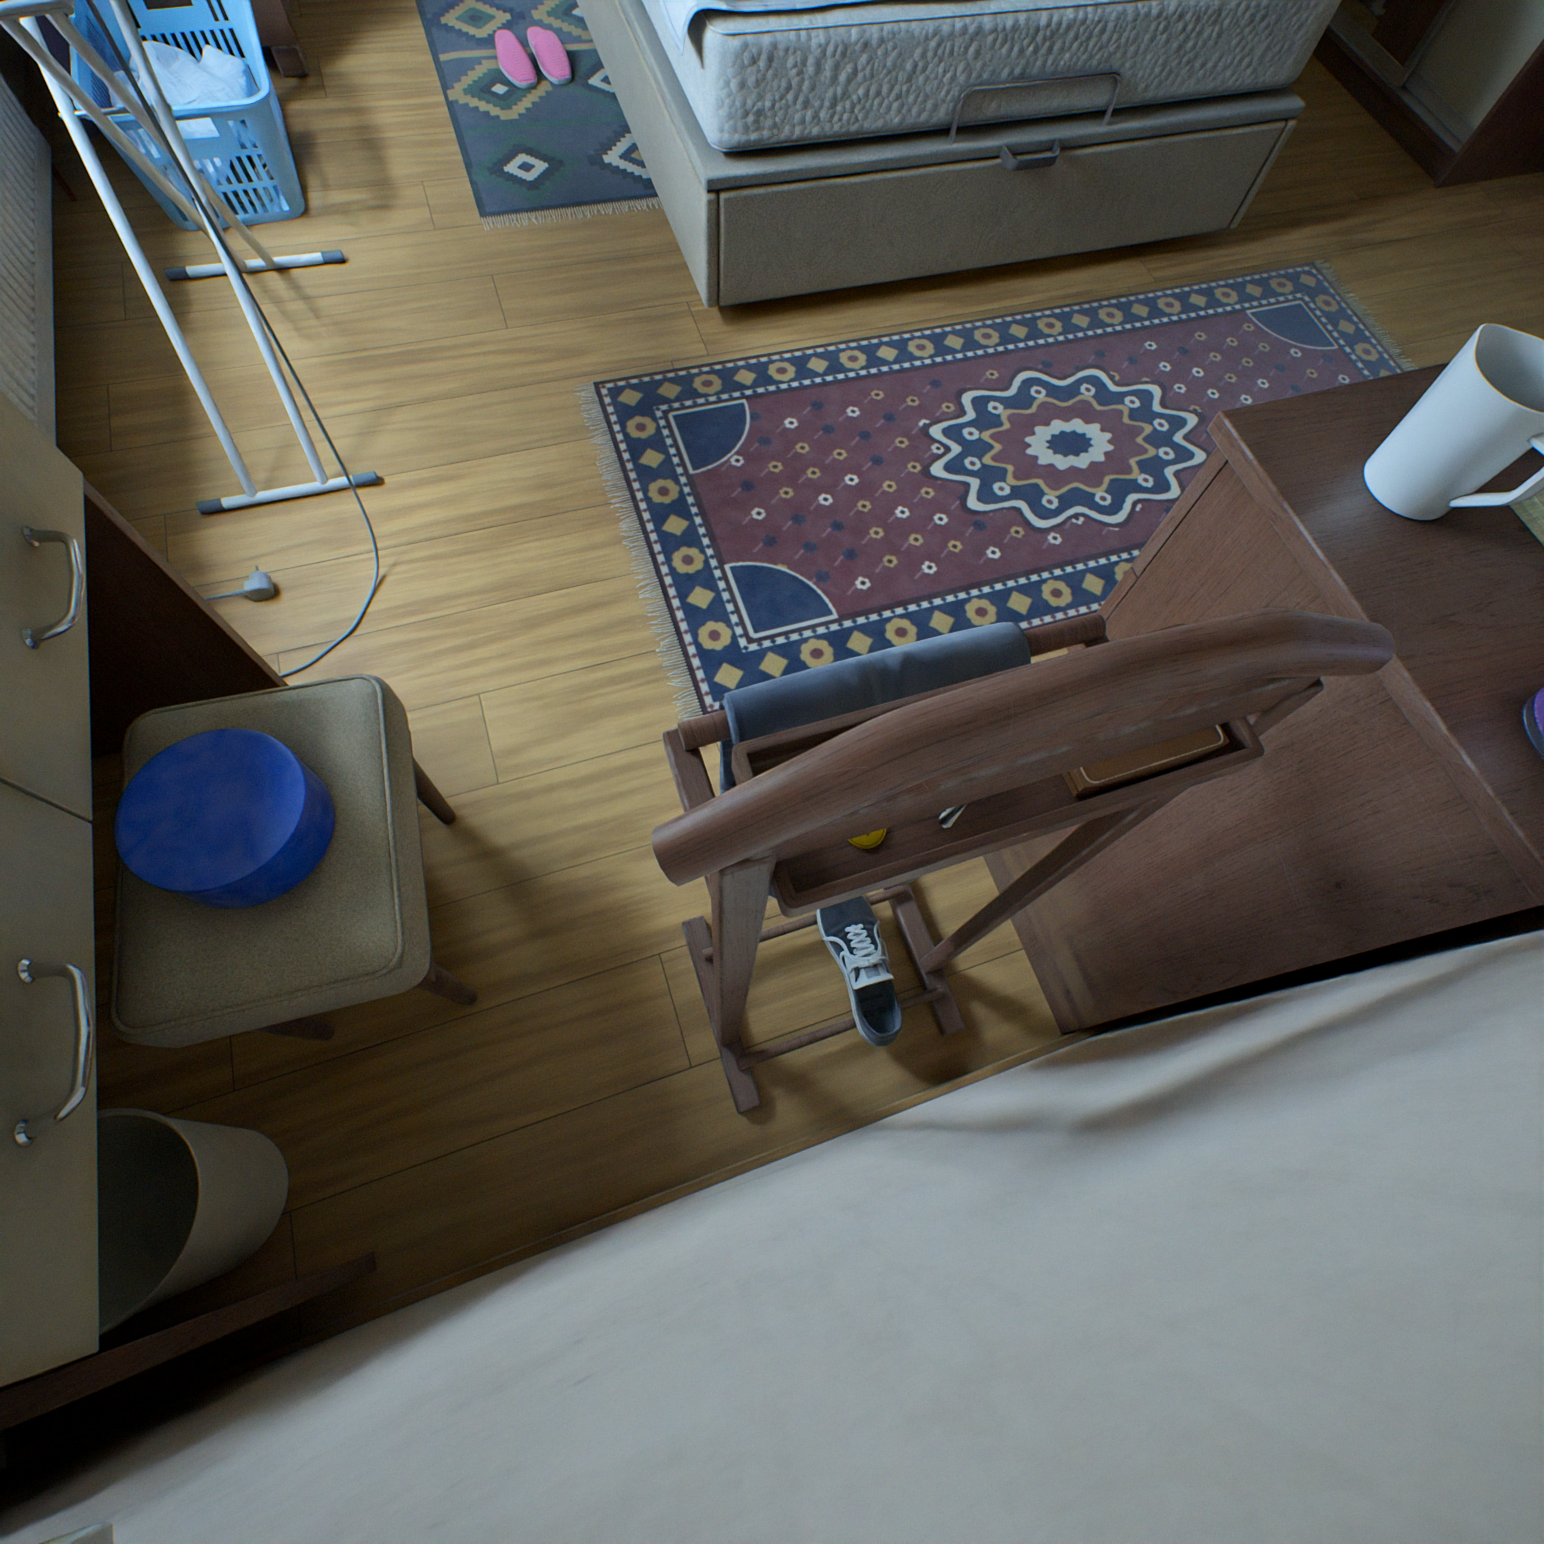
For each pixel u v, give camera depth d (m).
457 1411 0.358
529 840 1.408
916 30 1.569
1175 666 0.368
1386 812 0.661
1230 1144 0.313
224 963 0.875
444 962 1.312
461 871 1.375
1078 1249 0.256
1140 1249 0.235
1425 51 2.477
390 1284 1.132
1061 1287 0.228
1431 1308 0.149
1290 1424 0.131
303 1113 1.206
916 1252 0.330
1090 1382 0.168
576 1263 0.792
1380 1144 0.248
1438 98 2.474
